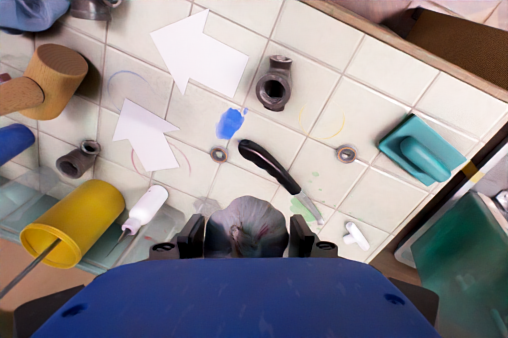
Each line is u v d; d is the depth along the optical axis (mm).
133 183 527
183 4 362
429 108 378
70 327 62
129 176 520
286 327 60
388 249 593
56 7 372
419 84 365
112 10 379
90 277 507
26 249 458
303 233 142
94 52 412
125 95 439
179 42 384
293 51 369
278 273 87
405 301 78
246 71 391
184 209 540
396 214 471
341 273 91
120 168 514
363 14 1112
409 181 437
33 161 539
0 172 568
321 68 374
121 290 76
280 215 171
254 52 377
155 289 76
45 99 389
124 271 89
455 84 359
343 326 63
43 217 446
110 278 84
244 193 498
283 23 355
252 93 406
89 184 520
